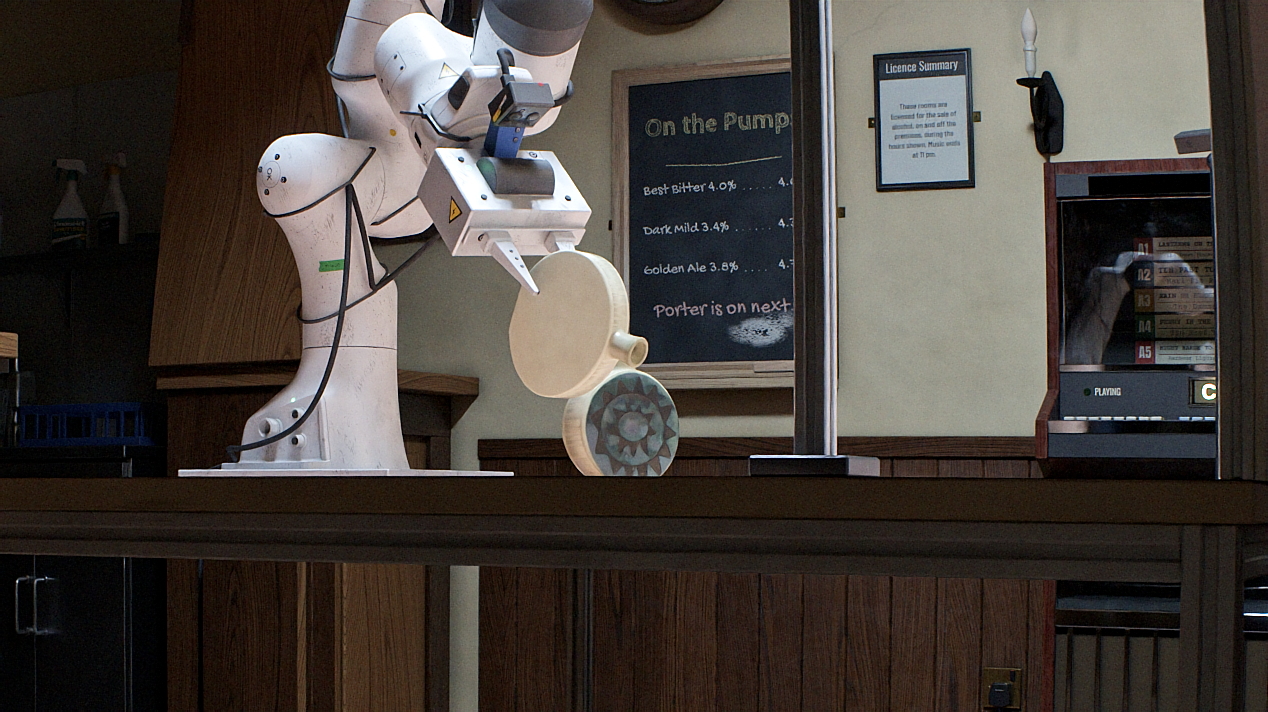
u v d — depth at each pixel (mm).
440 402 4884
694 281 4578
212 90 4599
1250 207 975
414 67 1812
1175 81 3985
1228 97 981
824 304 1124
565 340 1683
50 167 5600
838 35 4381
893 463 4350
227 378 4527
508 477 1192
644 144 4634
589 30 4706
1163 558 1020
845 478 1090
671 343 4612
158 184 5391
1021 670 4200
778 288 4471
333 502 1251
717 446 4555
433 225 4922
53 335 5599
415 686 4822
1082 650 3610
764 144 4478
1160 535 1014
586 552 1178
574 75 4730
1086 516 1024
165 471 4845
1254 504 980
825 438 1126
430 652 4869
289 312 4411
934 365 4293
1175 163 3495
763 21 4474
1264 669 3428
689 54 4573
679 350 4602
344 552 1260
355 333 2282
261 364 4743
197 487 1302
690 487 1134
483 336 4877
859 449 4378
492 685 4886
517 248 1755
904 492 1073
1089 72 4084
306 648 4456
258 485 1279
